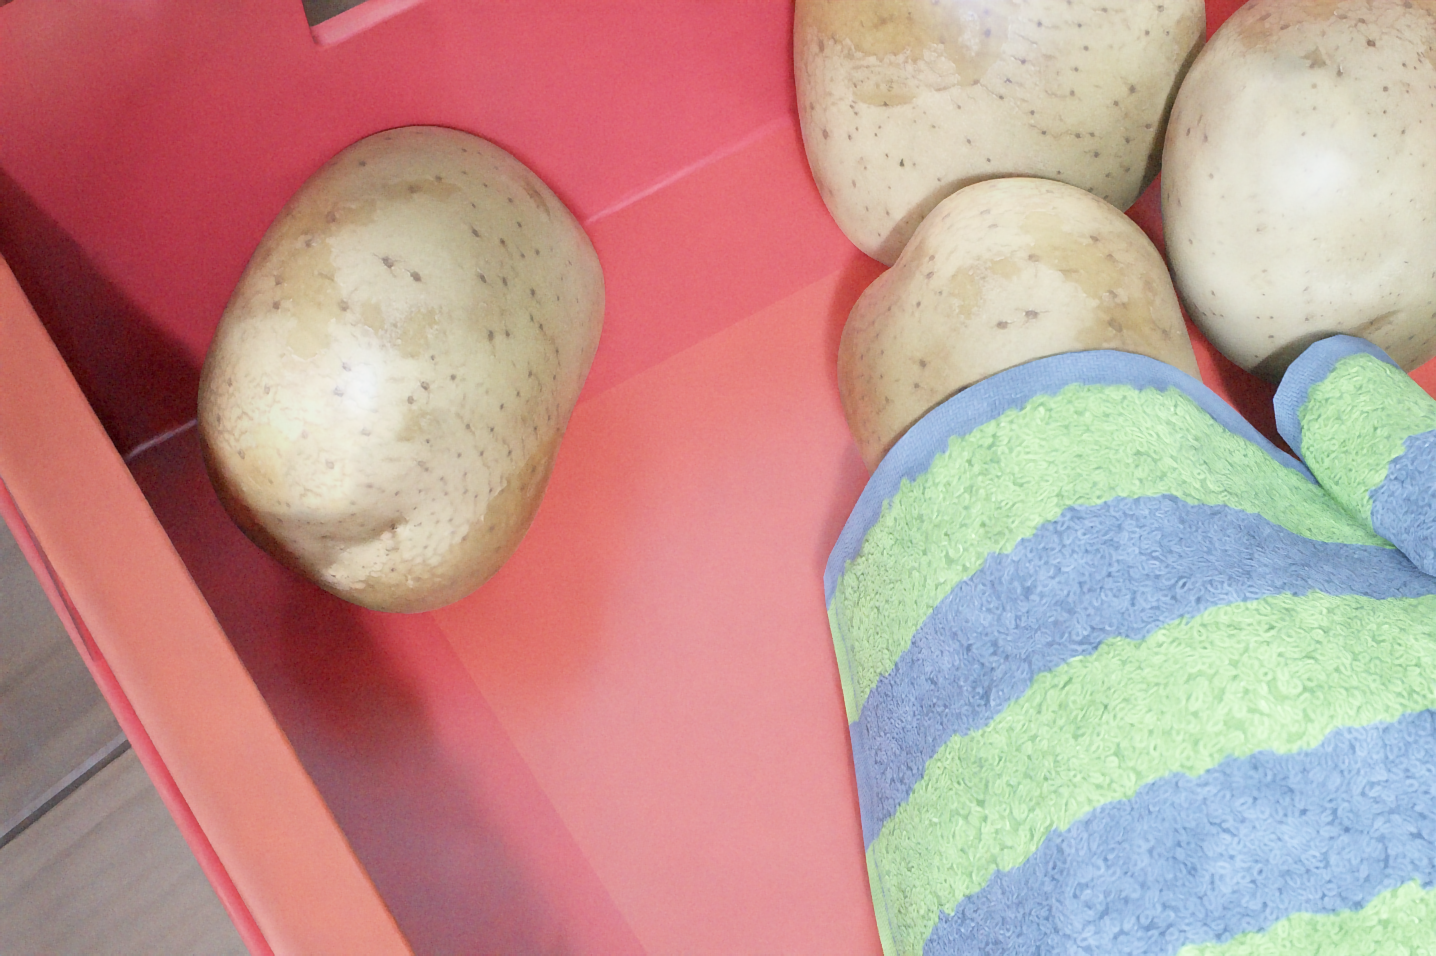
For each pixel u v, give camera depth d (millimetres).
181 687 456
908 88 589
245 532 573
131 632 460
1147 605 508
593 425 621
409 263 548
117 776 588
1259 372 591
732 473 616
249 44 556
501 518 573
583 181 634
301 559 574
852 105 596
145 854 581
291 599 601
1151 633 506
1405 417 545
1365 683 500
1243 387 627
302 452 547
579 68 609
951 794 525
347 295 544
